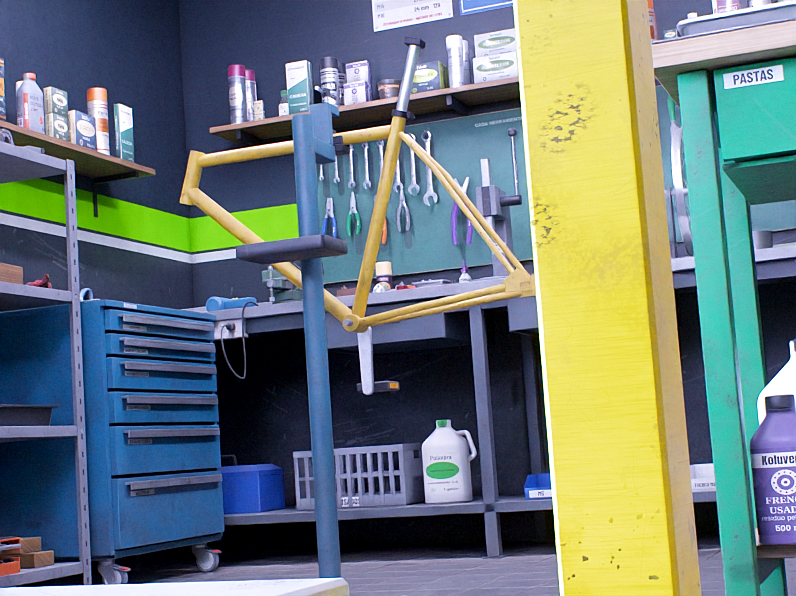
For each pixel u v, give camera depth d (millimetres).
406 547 4852
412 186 4966
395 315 3142
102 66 4887
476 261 4903
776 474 1716
